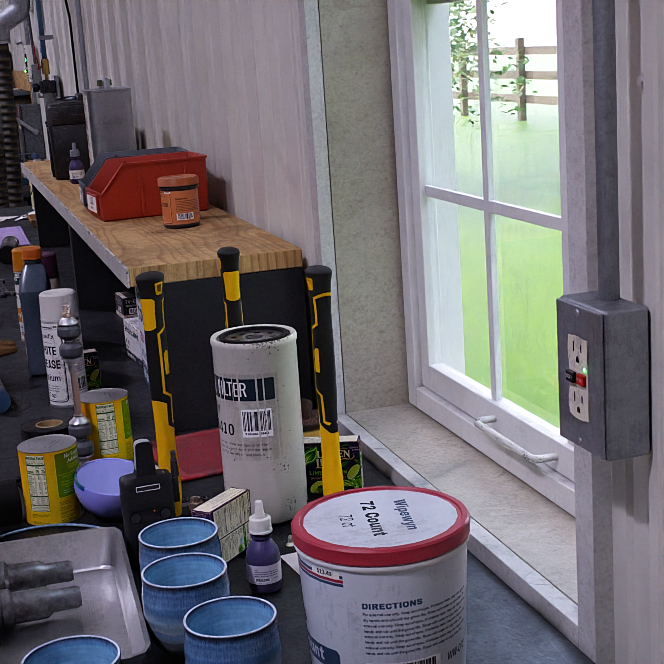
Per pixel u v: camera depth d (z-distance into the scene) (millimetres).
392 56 1898
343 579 1122
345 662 1147
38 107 6517
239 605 1200
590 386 1061
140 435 2025
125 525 1483
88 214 2641
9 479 1682
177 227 2341
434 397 1927
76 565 1499
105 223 2484
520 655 1237
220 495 1521
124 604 1391
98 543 1503
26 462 1649
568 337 1086
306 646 1285
